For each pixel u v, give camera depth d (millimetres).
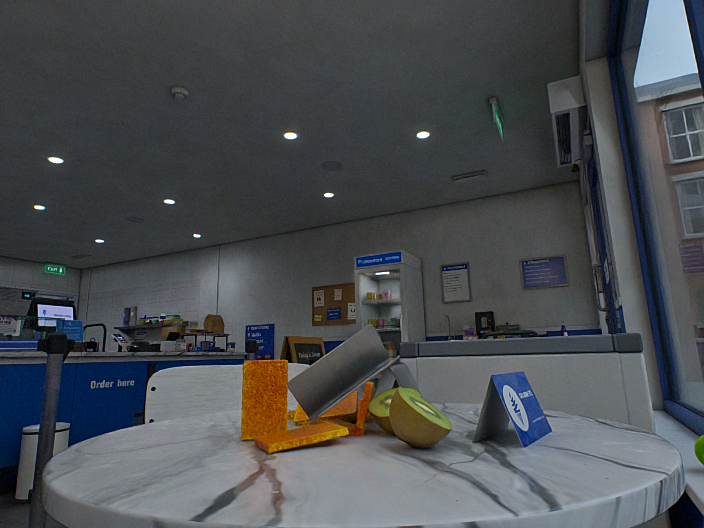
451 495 258
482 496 255
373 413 462
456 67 2813
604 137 2291
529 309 4728
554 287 4653
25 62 2661
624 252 2162
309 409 520
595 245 3376
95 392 3500
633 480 278
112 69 2745
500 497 252
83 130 3453
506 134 3692
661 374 1972
